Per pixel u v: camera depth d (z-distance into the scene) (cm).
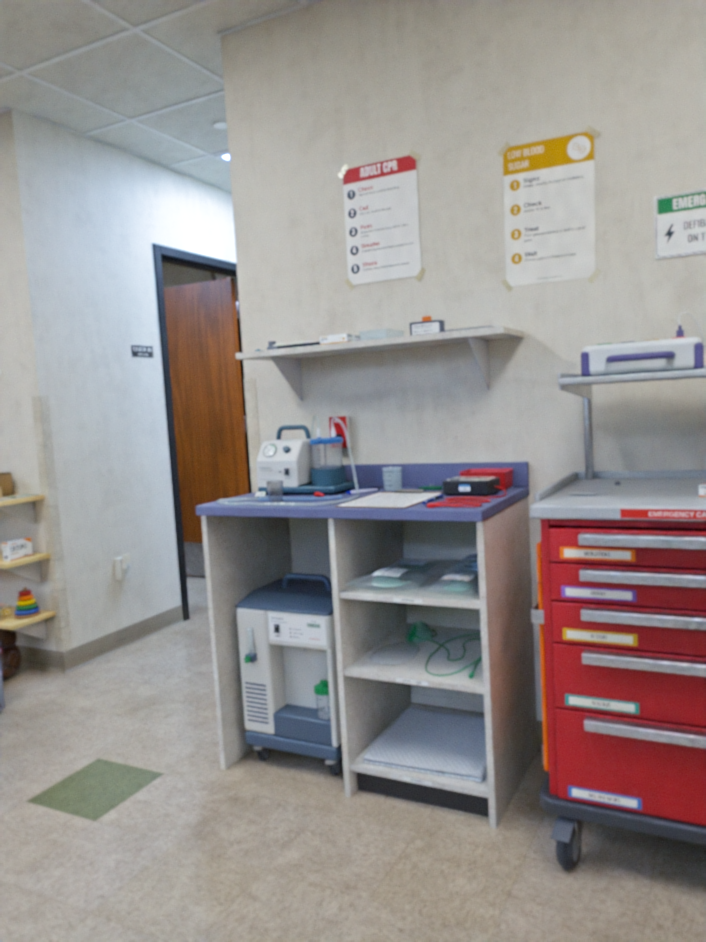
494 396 243.0
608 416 227.4
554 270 230.0
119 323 385.8
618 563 171.2
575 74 221.3
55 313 349.3
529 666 239.7
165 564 414.9
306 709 244.1
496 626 207.1
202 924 173.4
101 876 193.8
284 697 248.7
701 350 171.4
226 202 468.9
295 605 237.6
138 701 311.3
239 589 255.6
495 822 204.5
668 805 171.8
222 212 465.1
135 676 341.5
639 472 217.8
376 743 232.8
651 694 170.9
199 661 357.0
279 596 245.7
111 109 337.0
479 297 241.8
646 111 213.7
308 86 261.8
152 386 407.2
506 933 164.8
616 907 171.0
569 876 182.9
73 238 359.4
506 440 242.7
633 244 219.0
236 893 183.8
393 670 219.9
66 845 208.9
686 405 217.1
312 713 240.7
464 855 193.7
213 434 517.0
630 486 201.2
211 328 507.9
